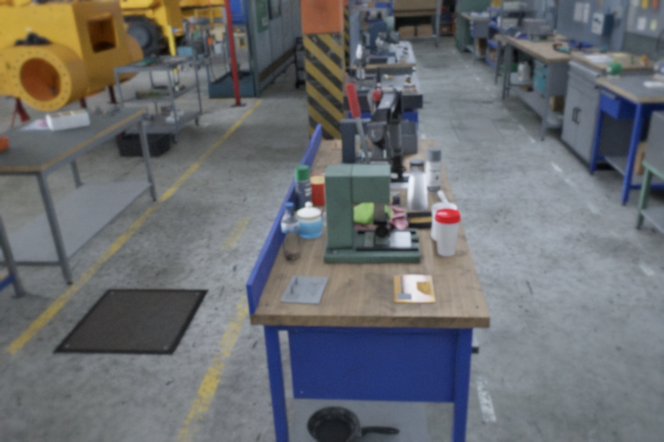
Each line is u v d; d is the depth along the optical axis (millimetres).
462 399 1749
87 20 6398
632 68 4864
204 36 12903
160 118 7260
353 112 1900
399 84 5094
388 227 1961
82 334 3143
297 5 13262
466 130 6809
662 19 4905
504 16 10928
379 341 1738
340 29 5759
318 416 2200
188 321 3218
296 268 1901
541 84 6230
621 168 4770
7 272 3542
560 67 5976
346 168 1913
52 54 5871
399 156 2517
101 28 7245
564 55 6026
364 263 1912
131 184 4948
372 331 1675
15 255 3717
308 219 2087
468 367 1698
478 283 1757
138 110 4636
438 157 2415
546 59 5909
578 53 6117
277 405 1824
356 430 2123
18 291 3578
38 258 3660
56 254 3703
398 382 1796
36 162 3359
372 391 1820
